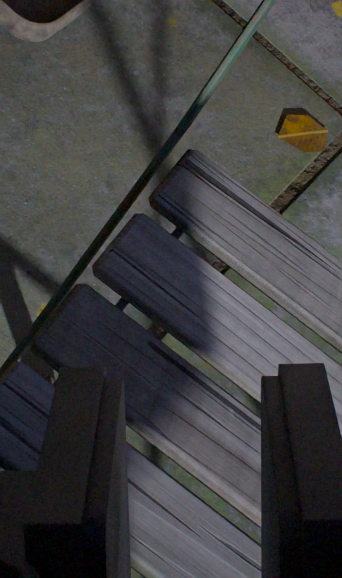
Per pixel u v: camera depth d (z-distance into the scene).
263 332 0.777
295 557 0.127
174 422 0.726
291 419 0.145
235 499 0.721
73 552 0.126
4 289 1.275
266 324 0.780
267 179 1.462
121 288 0.759
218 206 0.809
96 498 0.132
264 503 0.158
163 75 1.478
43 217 1.330
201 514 0.706
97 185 1.374
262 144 1.483
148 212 1.381
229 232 0.803
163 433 0.721
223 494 0.721
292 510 0.129
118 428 0.150
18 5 1.447
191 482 1.249
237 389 1.317
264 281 0.797
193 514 0.704
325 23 1.615
